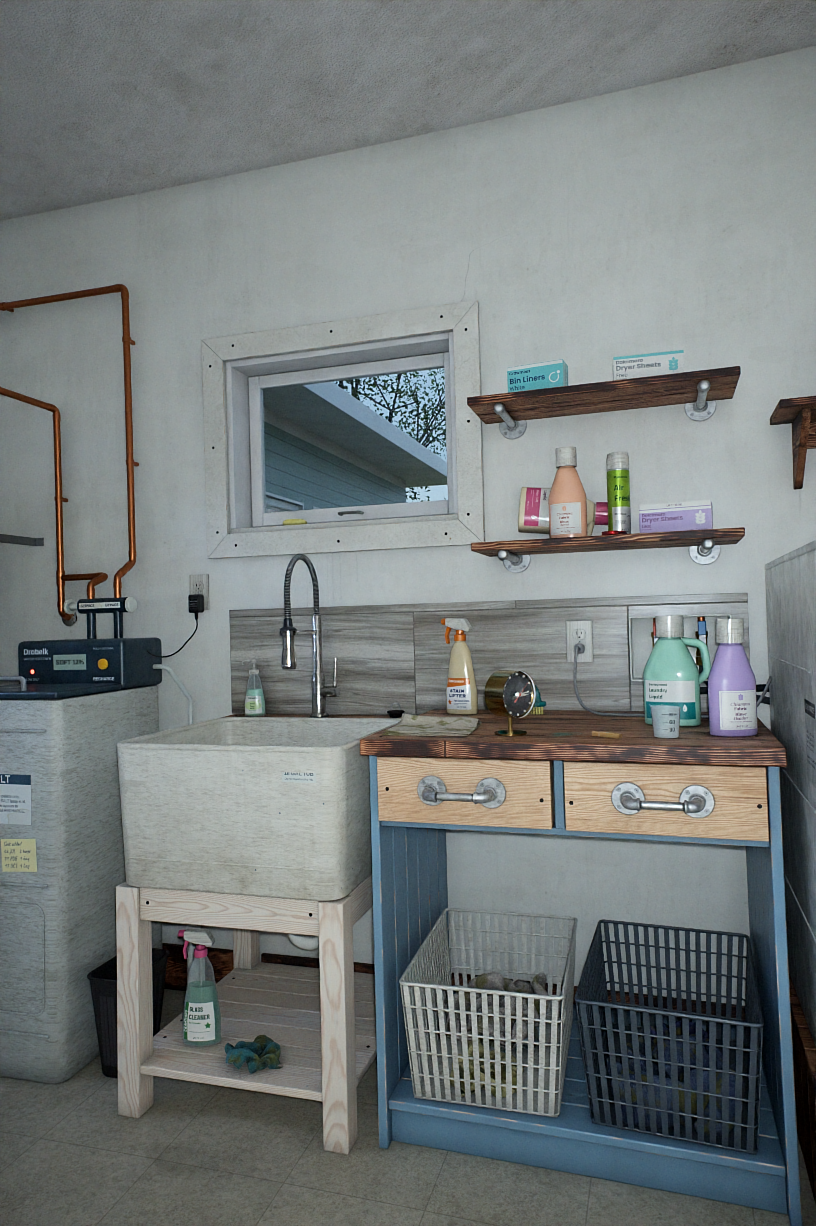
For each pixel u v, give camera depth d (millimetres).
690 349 2220
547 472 2332
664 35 2076
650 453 2249
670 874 2227
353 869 1918
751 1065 1636
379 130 2423
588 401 2163
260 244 2607
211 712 2650
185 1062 2000
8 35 2023
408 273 2459
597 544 2066
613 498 2150
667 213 2241
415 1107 1834
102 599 2618
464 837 2398
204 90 2230
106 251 2778
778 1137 1703
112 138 2437
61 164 2566
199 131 2409
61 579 2767
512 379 2216
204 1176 1777
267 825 1888
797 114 2149
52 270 2842
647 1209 1648
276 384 2704
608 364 2284
